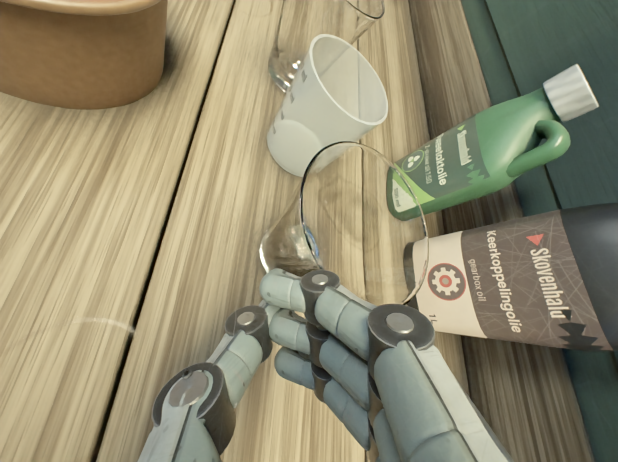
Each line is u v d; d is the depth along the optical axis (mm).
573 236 162
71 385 117
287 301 74
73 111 149
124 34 123
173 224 163
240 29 248
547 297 168
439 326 240
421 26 521
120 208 149
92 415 118
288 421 168
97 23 110
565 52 285
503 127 199
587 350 157
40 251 124
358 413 69
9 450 103
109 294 135
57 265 127
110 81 142
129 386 129
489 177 204
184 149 182
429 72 468
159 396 58
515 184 302
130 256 145
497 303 193
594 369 214
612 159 232
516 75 327
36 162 133
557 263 166
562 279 162
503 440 250
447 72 429
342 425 189
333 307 62
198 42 215
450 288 228
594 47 263
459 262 224
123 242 145
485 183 210
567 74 174
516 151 193
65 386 116
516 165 193
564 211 174
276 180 220
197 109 198
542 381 235
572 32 283
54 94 136
